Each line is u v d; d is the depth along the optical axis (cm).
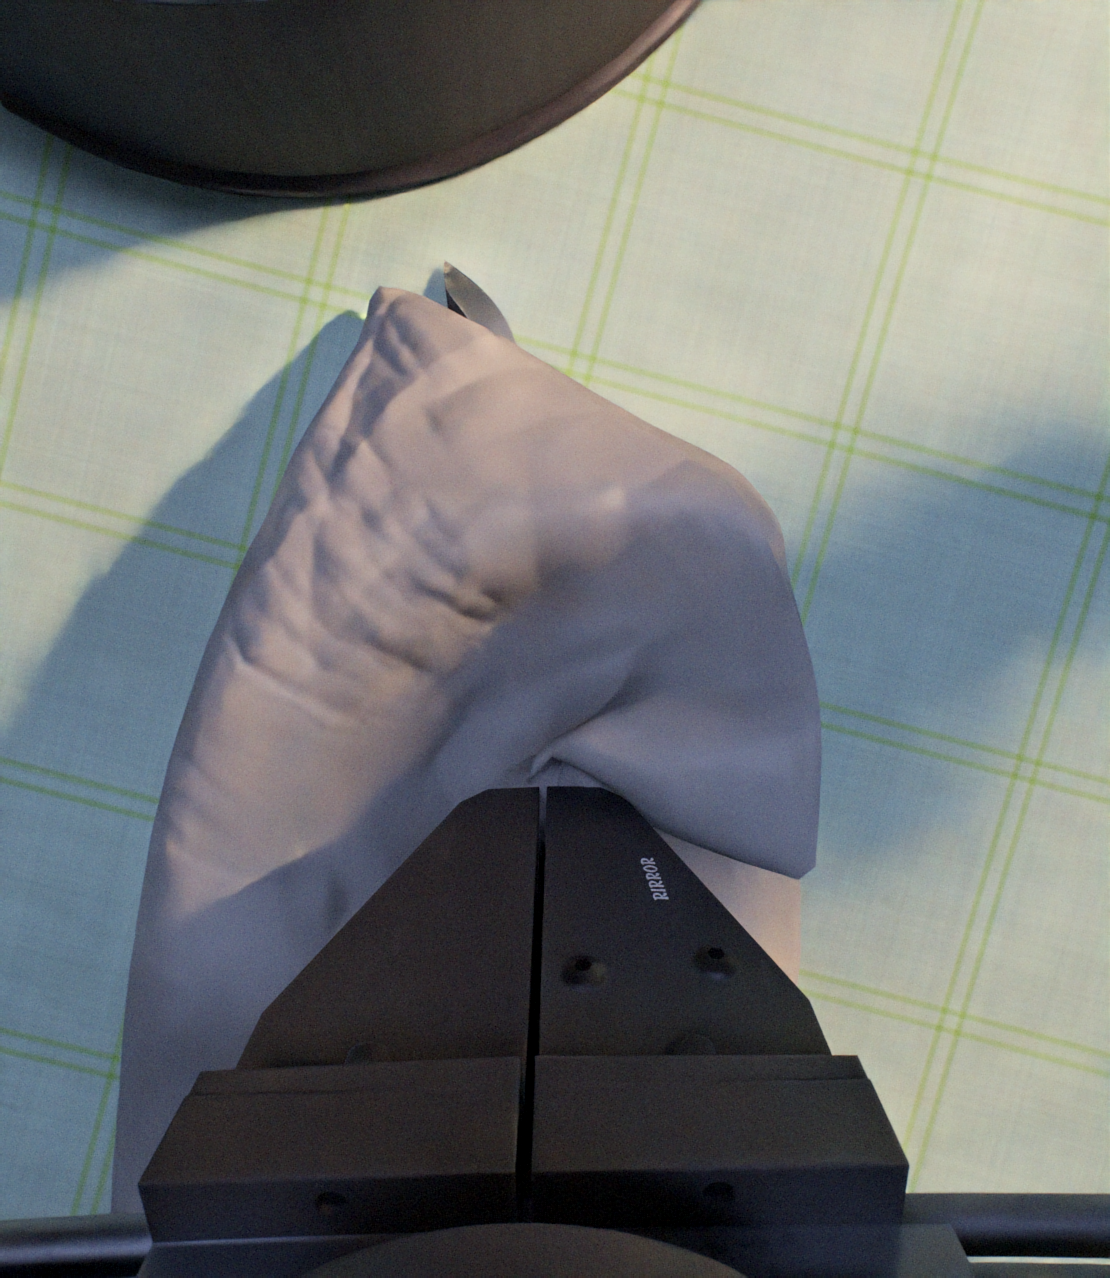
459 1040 9.2
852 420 19.5
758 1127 7.3
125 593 19.7
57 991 20.2
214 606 19.7
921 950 20.1
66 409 19.5
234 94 15.8
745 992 9.8
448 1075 7.9
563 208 19.2
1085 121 19.1
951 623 19.7
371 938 11.0
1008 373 19.4
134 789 20.0
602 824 13.7
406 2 14.1
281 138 17.2
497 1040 9.1
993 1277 8.0
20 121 19.2
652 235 19.3
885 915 20.1
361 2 13.9
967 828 20.0
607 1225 7.1
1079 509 19.6
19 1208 20.5
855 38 19.0
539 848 13.6
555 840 13.2
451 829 13.7
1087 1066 20.3
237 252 19.3
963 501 19.6
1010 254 19.3
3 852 20.1
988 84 19.1
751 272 19.3
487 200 19.2
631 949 10.6
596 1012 9.5
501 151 18.8
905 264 19.3
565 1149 7.1
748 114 19.1
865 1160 6.9
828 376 19.4
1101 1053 20.2
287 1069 8.1
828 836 20.0
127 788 20.0
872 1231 7.1
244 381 19.5
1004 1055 20.3
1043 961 20.1
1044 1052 20.3
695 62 19.1
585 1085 7.8
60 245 19.3
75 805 20.0
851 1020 20.2
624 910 11.4
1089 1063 20.3
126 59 15.1
